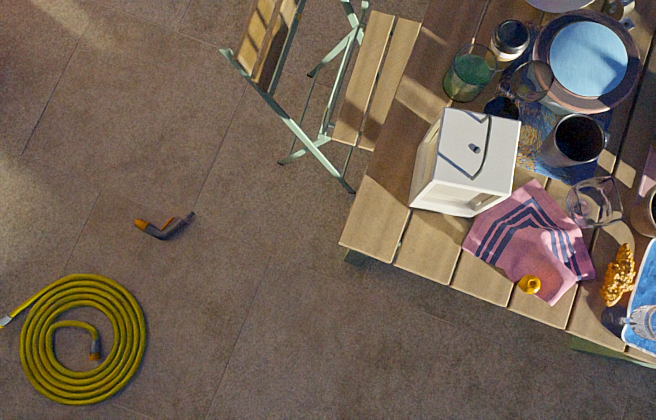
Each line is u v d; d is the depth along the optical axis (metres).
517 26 0.917
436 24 1.030
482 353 1.647
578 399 1.628
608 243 0.962
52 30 1.807
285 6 1.026
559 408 1.623
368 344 1.646
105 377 1.604
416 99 1.003
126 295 1.642
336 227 1.707
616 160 1.000
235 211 1.711
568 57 0.928
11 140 1.739
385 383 1.627
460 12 1.035
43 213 1.700
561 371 1.641
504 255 0.950
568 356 1.649
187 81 1.784
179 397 1.611
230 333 1.646
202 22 1.821
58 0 1.826
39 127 1.748
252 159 1.741
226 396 1.614
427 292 1.676
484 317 1.666
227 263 1.682
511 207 0.969
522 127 0.995
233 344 1.640
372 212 0.965
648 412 1.625
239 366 1.629
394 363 1.638
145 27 1.814
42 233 1.689
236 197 1.719
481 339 1.654
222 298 1.663
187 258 1.683
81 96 1.769
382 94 1.274
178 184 1.723
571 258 0.948
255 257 1.687
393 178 0.977
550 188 0.978
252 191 1.723
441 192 0.858
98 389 1.597
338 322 1.656
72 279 1.650
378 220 0.963
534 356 1.650
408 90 1.006
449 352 1.646
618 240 0.964
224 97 1.776
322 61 1.645
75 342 1.634
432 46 1.022
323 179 1.733
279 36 1.031
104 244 1.686
